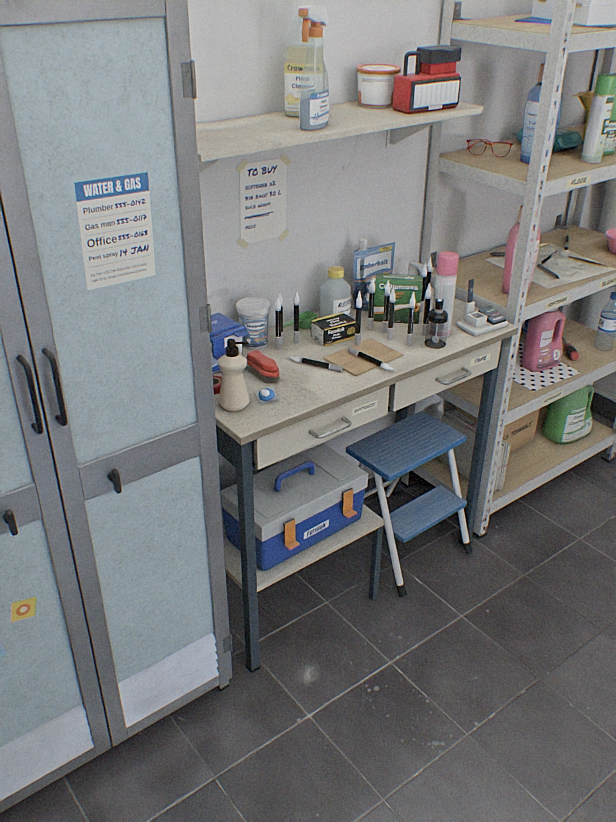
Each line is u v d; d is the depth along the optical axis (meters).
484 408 2.407
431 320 2.099
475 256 2.652
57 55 1.189
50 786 1.939
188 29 1.289
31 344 1.358
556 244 2.759
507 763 2.004
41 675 1.718
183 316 1.539
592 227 3.082
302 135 1.752
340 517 2.247
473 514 2.636
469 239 2.650
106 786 1.941
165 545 1.781
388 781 1.959
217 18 1.769
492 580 2.564
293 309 2.293
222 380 1.828
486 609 2.455
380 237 2.385
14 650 1.640
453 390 2.619
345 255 2.328
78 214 1.317
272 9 1.842
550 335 2.656
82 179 1.296
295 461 2.282
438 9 2.145
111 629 1.790
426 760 2.010
